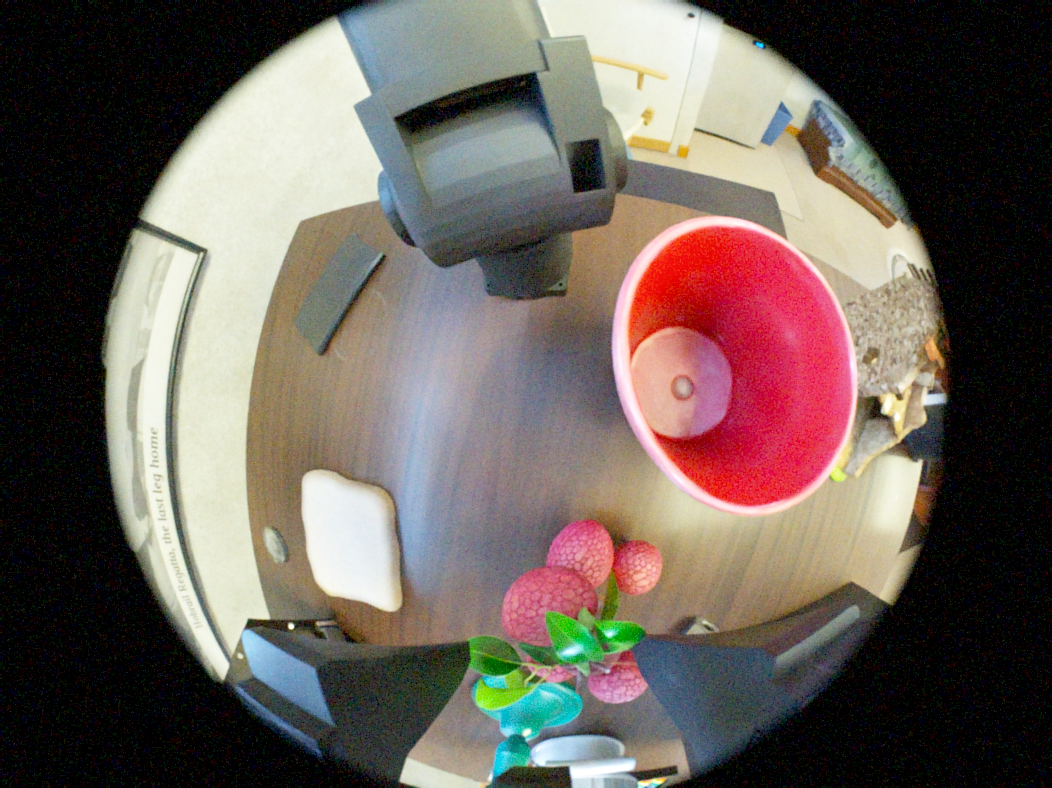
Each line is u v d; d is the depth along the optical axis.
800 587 0.130
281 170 0.269
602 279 0.178
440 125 0.054
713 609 0.145
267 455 0.221
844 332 0.065
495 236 0.081
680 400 0.157
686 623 0.148
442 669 0.063
